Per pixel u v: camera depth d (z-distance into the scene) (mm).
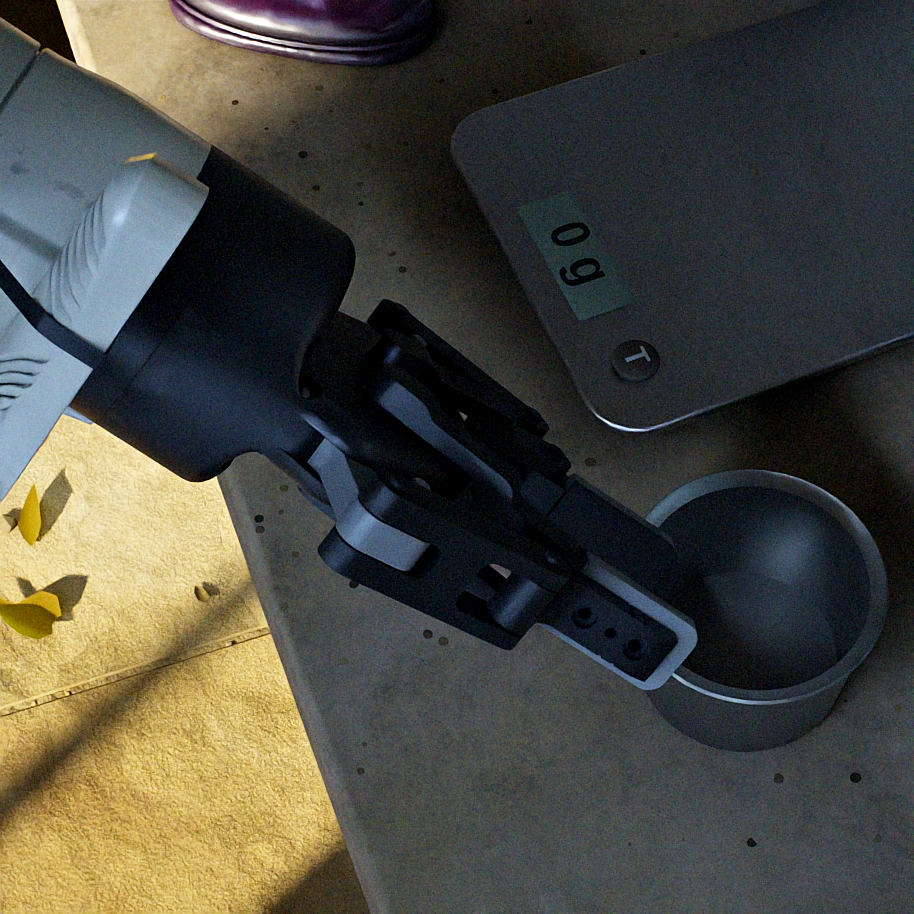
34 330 485
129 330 523
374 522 511
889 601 794
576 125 894
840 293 847
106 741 1707
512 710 775
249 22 937
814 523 762
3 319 525
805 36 920
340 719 774
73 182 515
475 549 523
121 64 943
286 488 826
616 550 613
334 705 777
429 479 549
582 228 865
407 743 769
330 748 769
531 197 875
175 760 1697
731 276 852
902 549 806
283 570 807
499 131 893
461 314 867
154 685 1733
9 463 496
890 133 890
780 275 852
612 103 901
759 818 750
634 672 565
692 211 869
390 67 938
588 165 883
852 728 768
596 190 876
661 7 954
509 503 551
